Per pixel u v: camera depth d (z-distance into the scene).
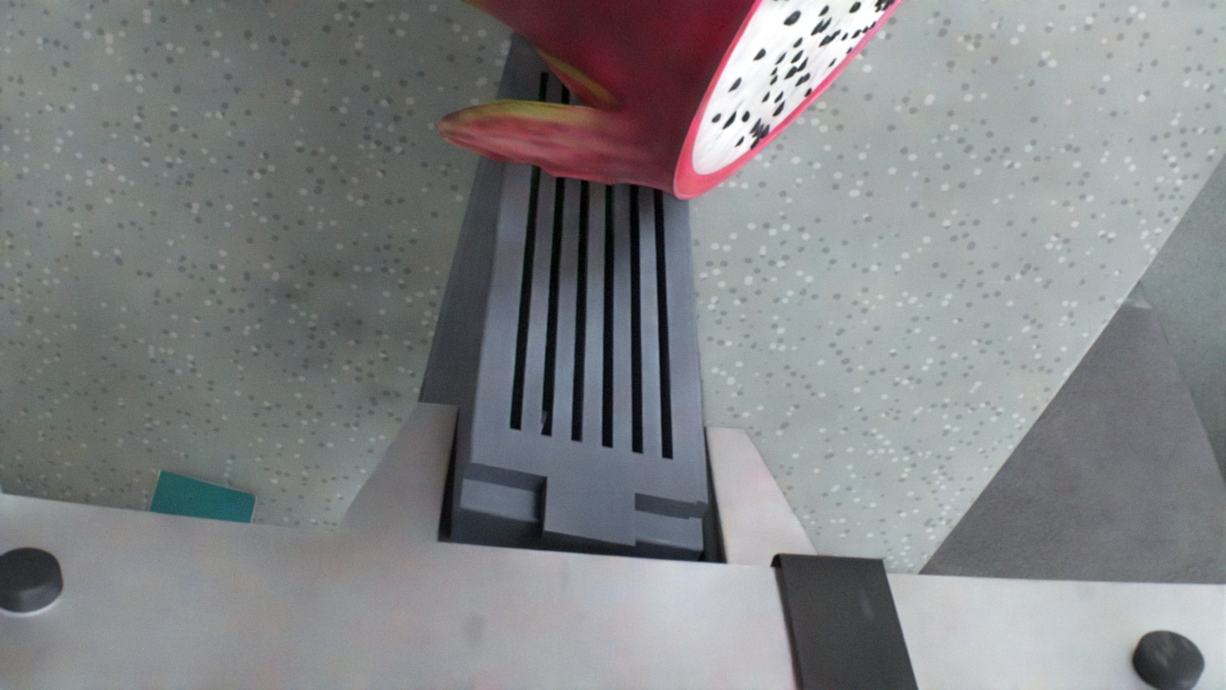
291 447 0.319
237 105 0.249
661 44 0.121
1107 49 0.238
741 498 0.154
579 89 0.141
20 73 0.242
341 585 0.095
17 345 0.295
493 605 0.095
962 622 0.099
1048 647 0.097
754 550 0.145
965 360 0.297
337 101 0.249
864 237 0.272
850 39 0.173
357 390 0.305
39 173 0.259
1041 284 0.280
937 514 0.336
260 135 0.254
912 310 0.286
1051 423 1.031
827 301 0.284
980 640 0.097
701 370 0.299
